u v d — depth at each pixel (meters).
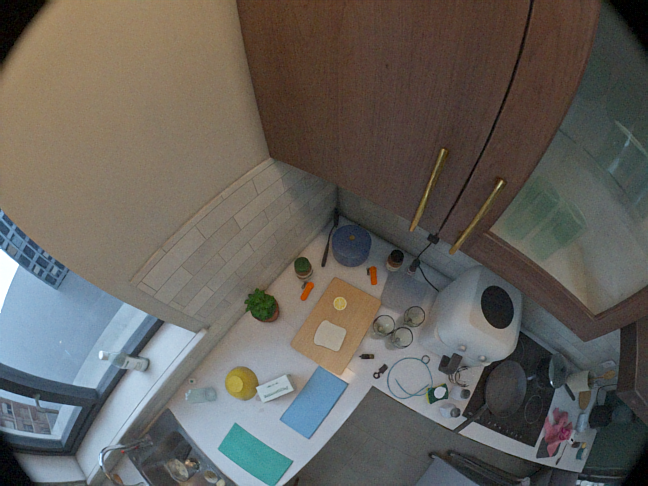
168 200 0.359
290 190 0.696
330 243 1.037
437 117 0.217
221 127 0.373
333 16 0.169
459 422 0.549
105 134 0.178
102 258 0.263
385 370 0.704
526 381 0.570
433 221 0.354
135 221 0.309
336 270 0.956
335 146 0.373
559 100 0.090
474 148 0.213
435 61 0.160
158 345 0.601
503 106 0.149
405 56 0.176
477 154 0.215
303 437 0.575
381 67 0.206
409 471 0.950
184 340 0.621
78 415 0.261
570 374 0.494
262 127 0.463
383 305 0.857
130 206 0.286
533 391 0.531
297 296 0.893
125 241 0.303
